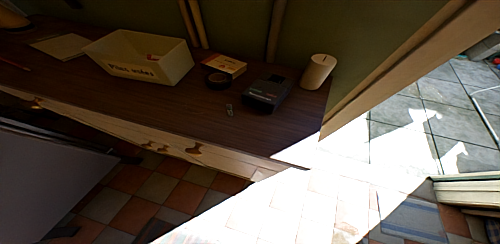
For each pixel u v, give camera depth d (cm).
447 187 94.6
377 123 132.7
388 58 27.1
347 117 43.9
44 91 25.1
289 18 25.6
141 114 23.6
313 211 90.1
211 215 85.8
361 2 21.2
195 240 78.5
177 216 84.6
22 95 37.8
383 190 99.6
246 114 24.8
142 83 27.6
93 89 26.0
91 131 111.7
